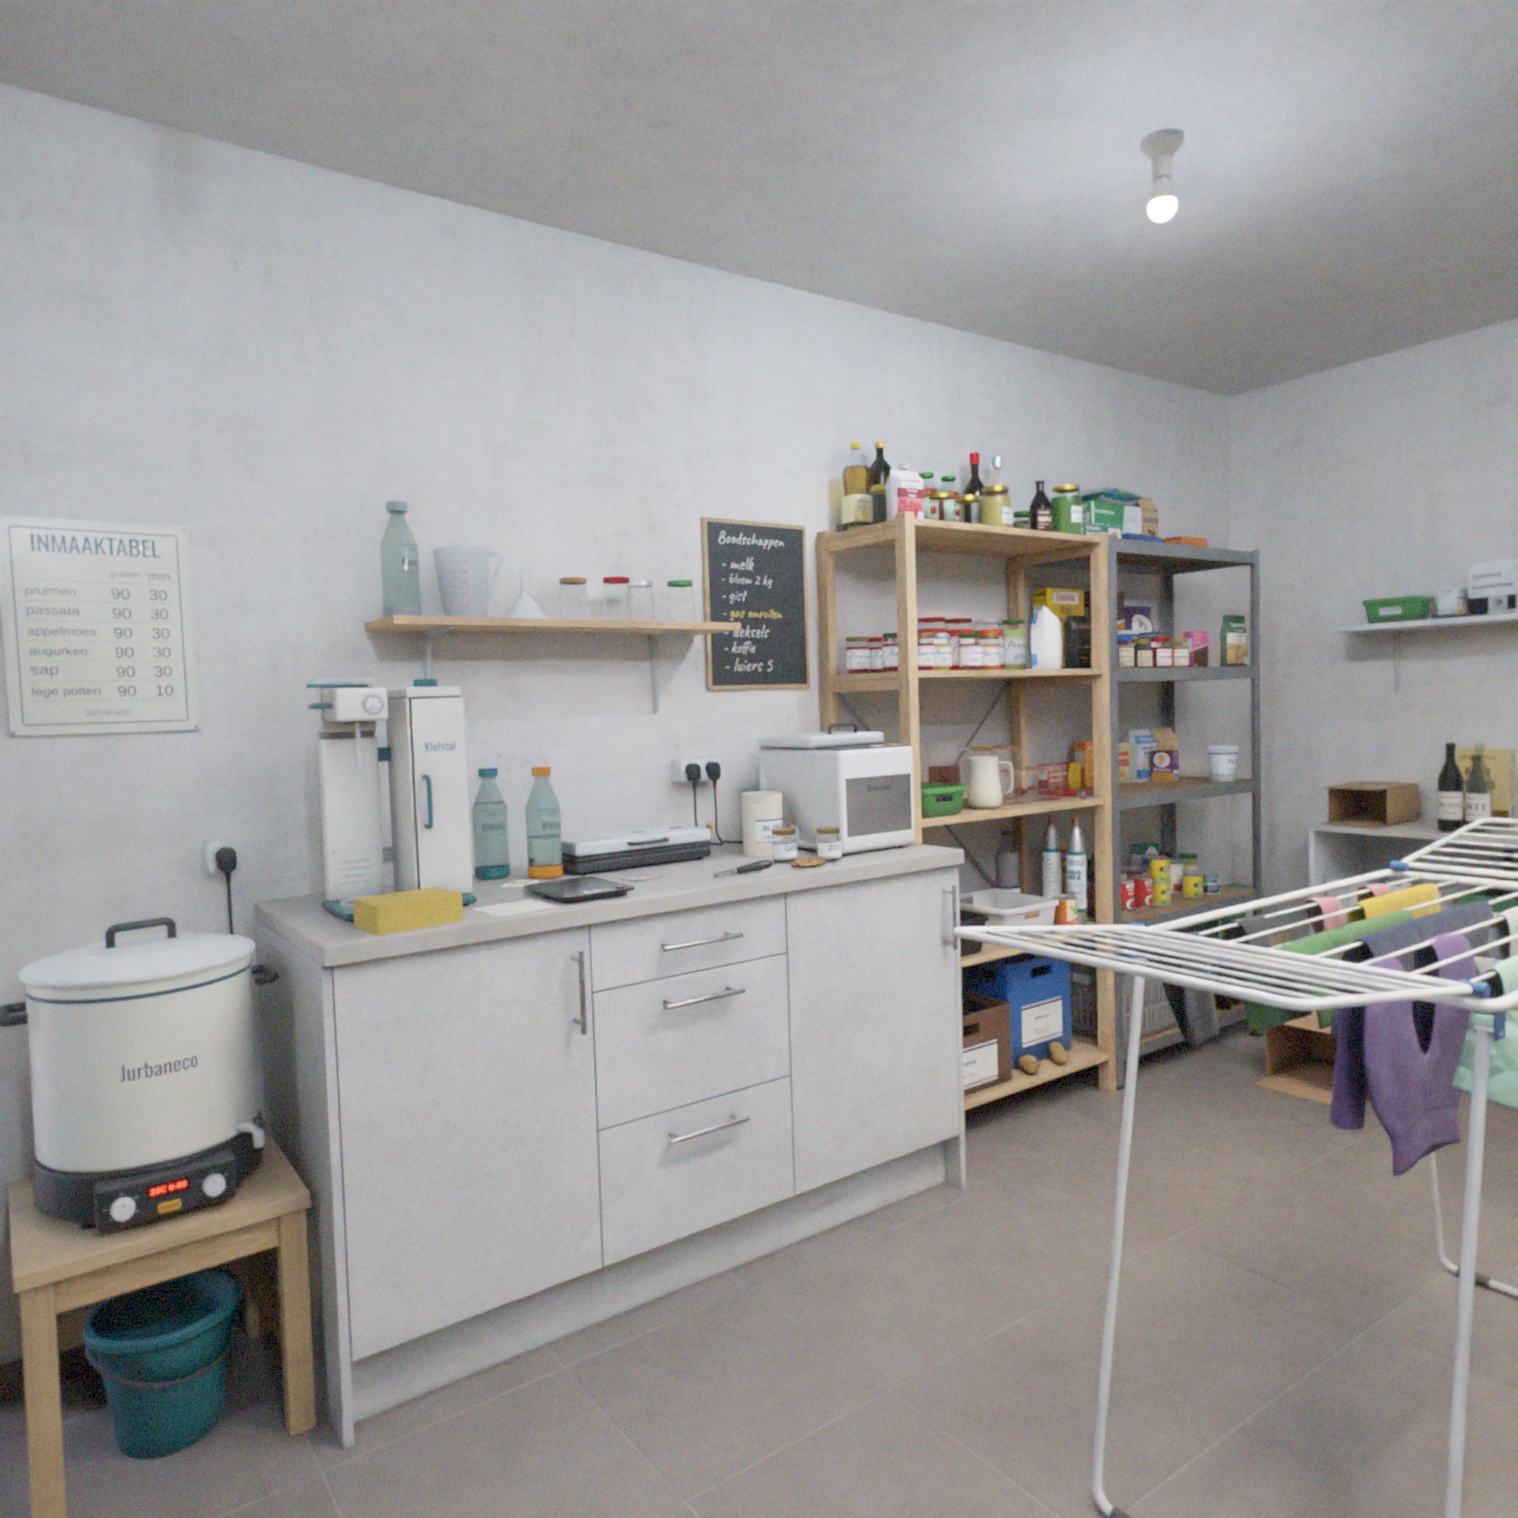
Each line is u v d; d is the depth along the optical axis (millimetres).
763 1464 1863
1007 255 2995
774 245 2879
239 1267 2280
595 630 2690
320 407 2414
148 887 2241
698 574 3008
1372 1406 1971
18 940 2114
